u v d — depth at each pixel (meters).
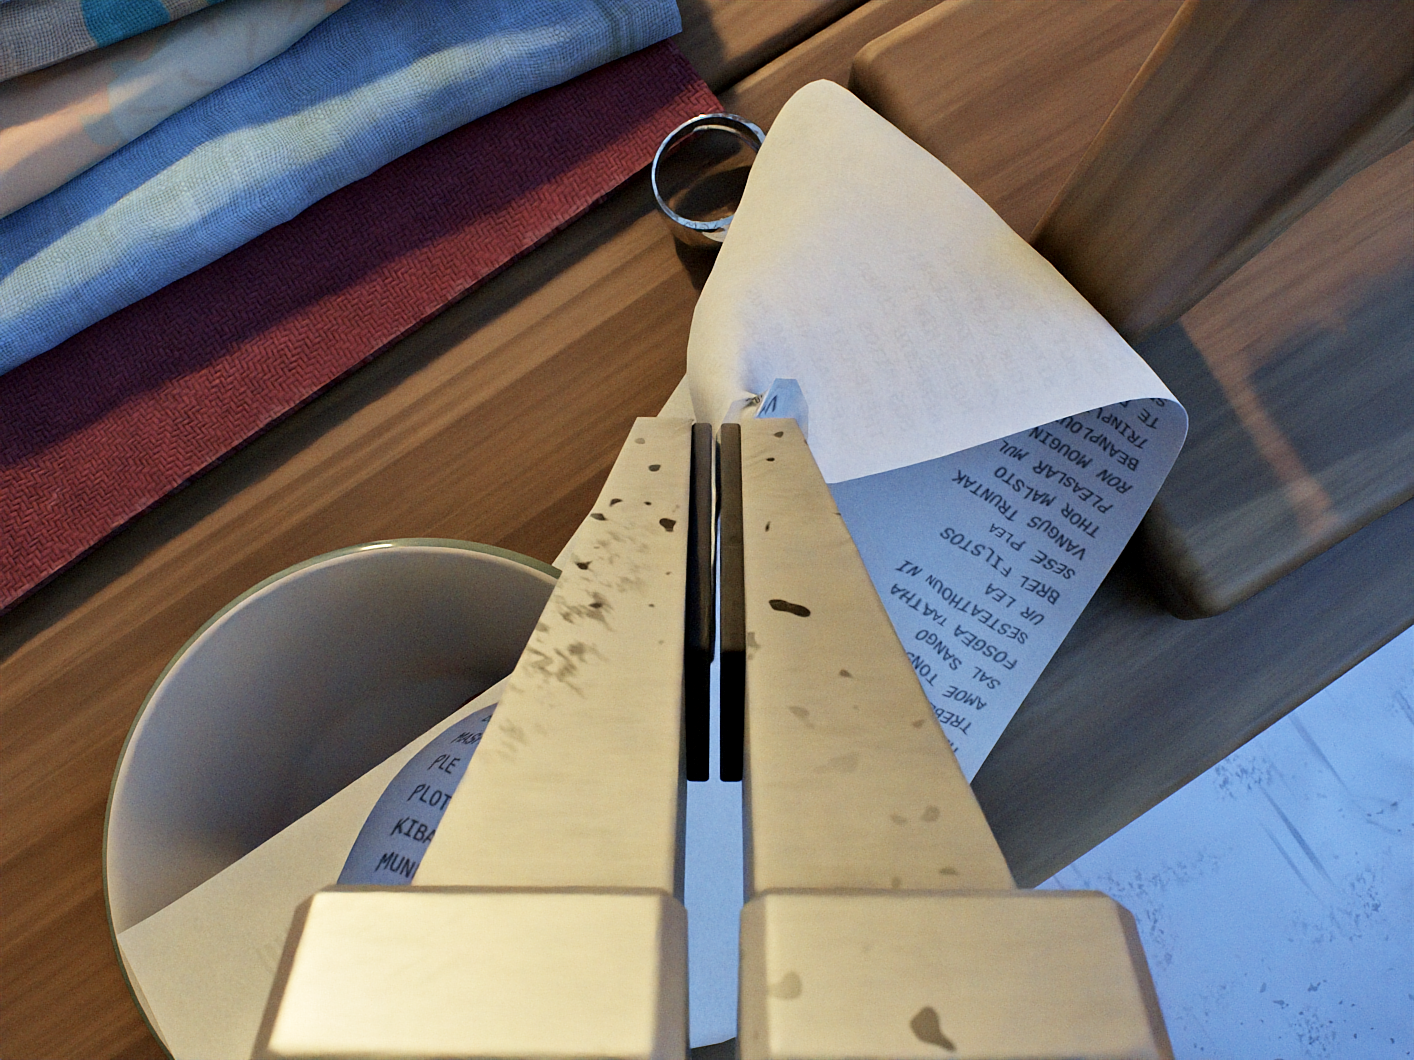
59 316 0.176
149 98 0.176
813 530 0.100
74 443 0.182
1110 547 0.169
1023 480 0.175
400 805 0.122
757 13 0.193
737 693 0.095
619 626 0.089
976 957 0.061
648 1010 0.059
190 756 0.159
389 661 0.168
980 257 0.147
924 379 0.136
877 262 0.142
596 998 0.059
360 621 0.163
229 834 0.163
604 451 0.184
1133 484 0.165
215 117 0.182
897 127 0.174
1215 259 0.127
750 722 0.080
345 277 0.185
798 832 0.072
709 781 0.151
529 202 0.186
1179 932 0.302
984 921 0.063
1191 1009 0.300
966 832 0.072
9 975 0.175
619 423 0.184
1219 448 0.166
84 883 0.177
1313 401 0.166
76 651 0.181
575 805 0.074
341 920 0.063
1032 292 0.146
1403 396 0.166
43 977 0.175
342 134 0.177
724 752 0.099
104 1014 0.174
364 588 0.160
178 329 0.184
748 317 0.131
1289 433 0.166
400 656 0.168
